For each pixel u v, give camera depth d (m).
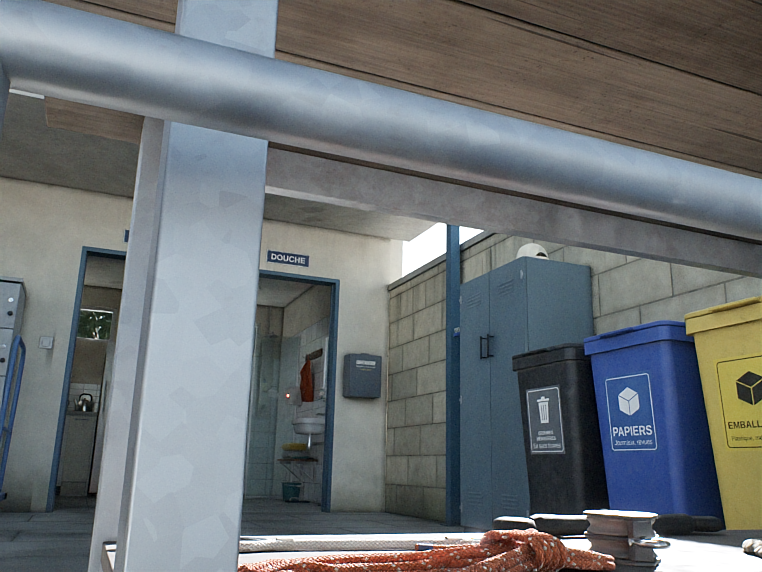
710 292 3.139
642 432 2.622
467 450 4.053
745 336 2.239
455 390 5.034
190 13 0.434
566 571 0.629
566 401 3.046
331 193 1.011
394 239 6.757
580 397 3.025
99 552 0.771
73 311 5.488
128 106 0.329
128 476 0.378
